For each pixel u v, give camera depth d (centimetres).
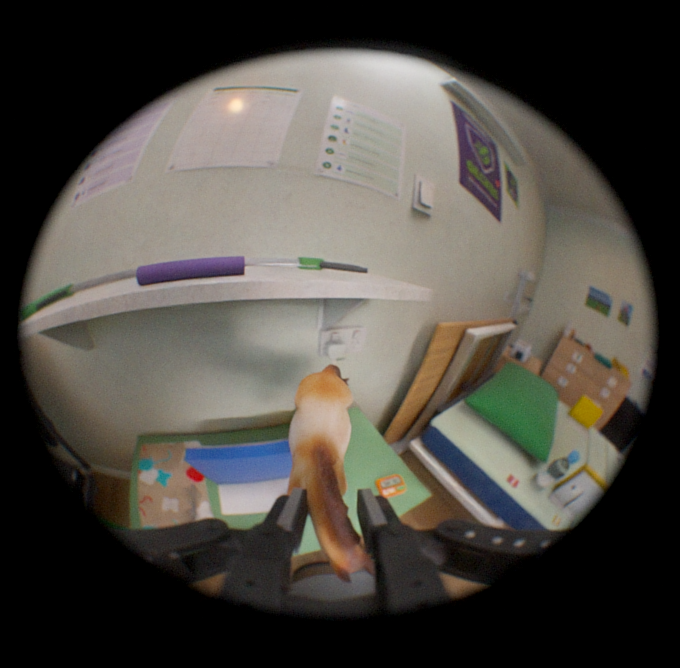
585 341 85.5
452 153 28.4
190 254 22.8
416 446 56.1
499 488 23.8
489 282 67.6
